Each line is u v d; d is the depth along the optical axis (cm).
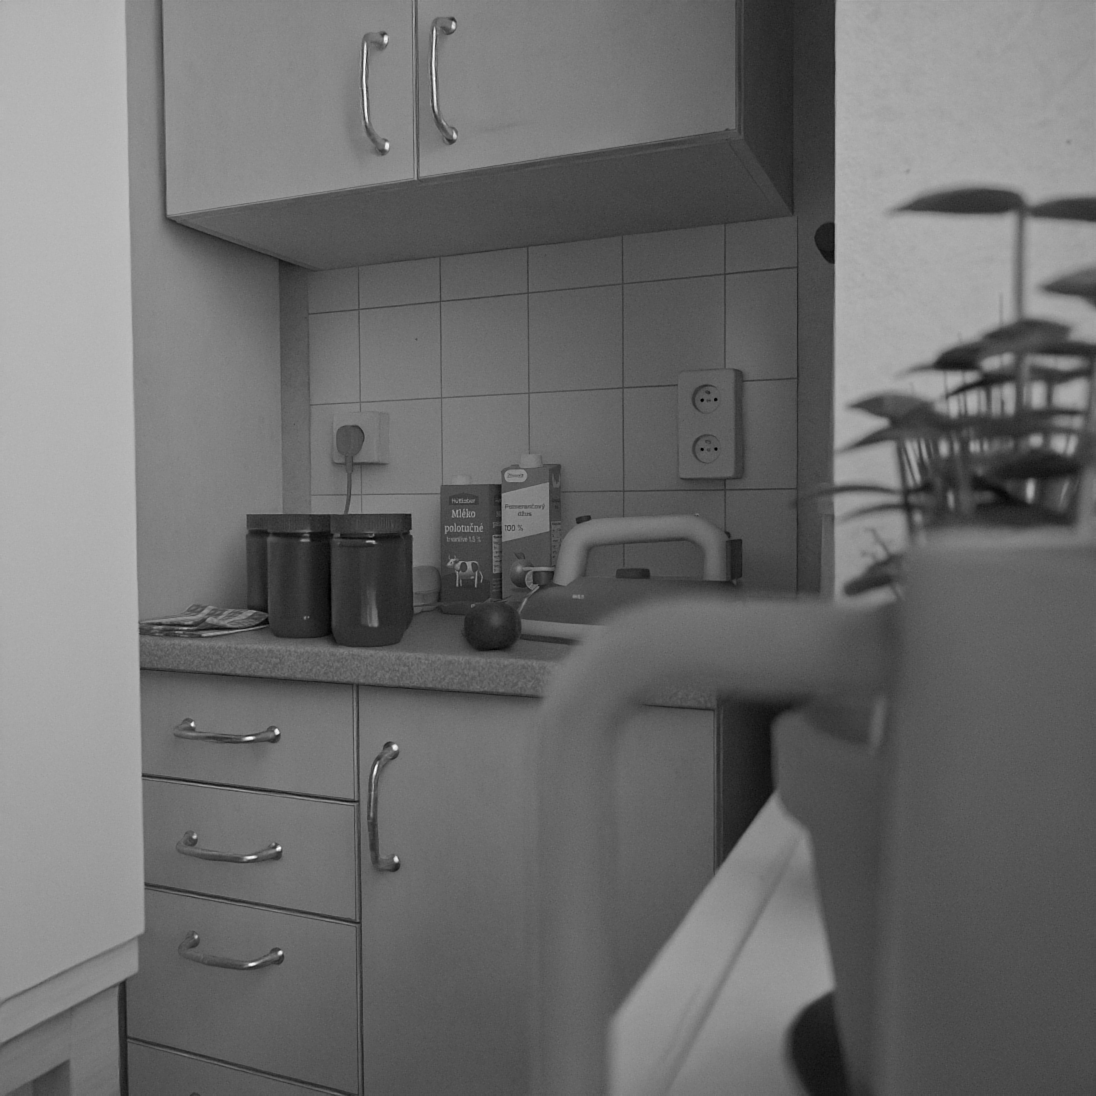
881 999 25.5
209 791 125.7
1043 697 10.4
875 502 64.6
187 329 146.2
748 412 141.7
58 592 66.6
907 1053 12.6
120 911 71.4
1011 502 27.1
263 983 123.5
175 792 127.8
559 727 15.8
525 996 109.8
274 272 164.1
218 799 125.2
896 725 13.5
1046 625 10.3
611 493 149.9
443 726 112.6
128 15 135.7
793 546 140.0
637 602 112.5
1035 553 10.6
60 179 66.5
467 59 119.6
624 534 116.0
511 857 109.9
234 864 124.6
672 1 109.9
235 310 155.6
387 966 116.5
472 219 139.3
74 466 67.6
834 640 14.2
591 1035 16.0
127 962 72.7
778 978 38.1
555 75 115.4
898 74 63.2
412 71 122.5
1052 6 59.8
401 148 123.4
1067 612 10.1
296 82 129.0
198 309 148.2
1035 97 60.3
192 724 125.9
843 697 14.7
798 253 139.0
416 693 113.7
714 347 143.2
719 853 102.2
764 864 50.2
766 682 14.7
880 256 64.0
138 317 137.7
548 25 115.5
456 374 159.2
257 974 123.8
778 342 139.8
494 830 110.6
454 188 125.8
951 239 62.4
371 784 111.4
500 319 155.9
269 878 122.6
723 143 110.9
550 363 153.0
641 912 104.3
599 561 151.0
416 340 161.7
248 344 158.4
